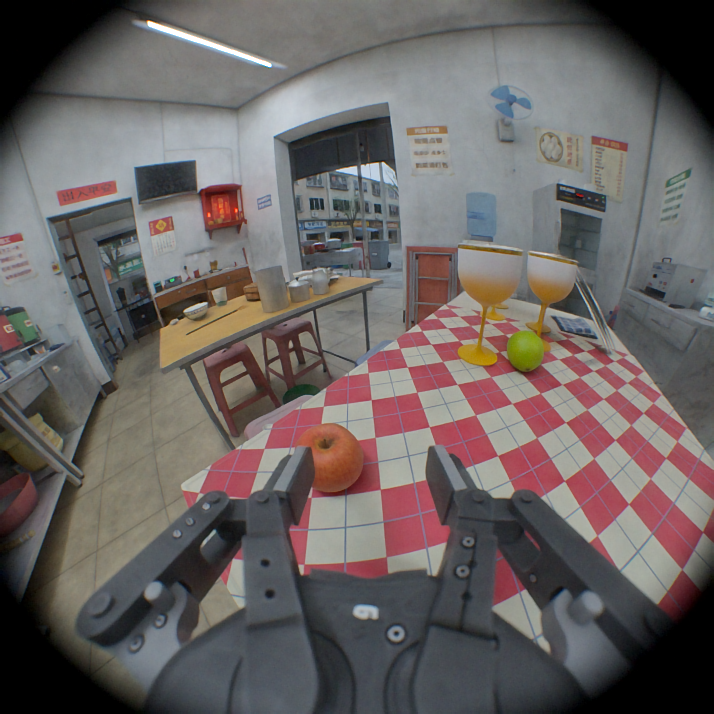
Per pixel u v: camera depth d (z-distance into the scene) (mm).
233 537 55
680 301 404
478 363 336
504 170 1256
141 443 988
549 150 948
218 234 2177
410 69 933
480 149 1232
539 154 1016
